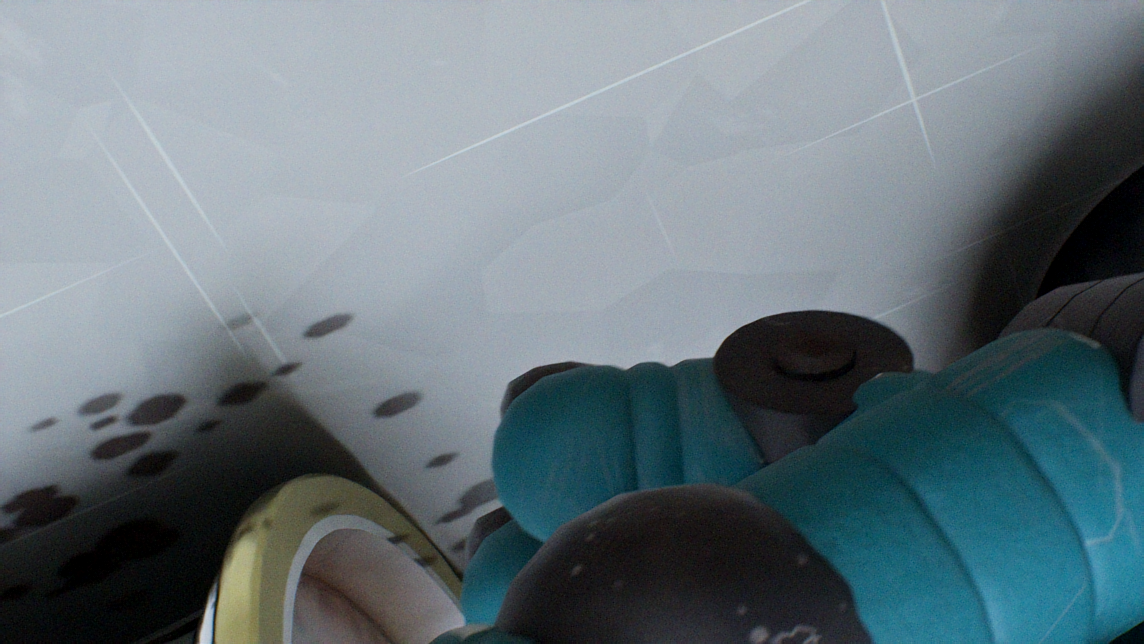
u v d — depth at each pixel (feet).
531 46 0.963
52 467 1.053
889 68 1.021
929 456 0.398
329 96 0.954
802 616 0.377
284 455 1.085
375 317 1.042
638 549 0.381
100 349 1.013
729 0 0.974
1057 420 0.403
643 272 1.066
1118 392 0.407
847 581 0.386
